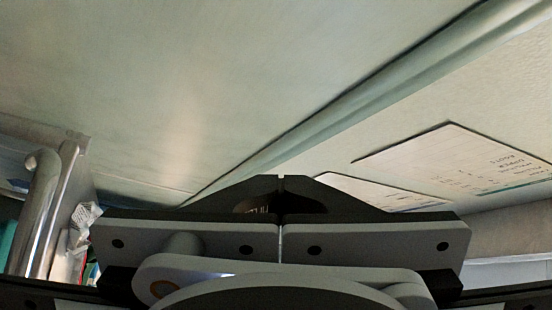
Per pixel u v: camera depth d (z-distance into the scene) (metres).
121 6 0.304
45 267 0.326
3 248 1.134
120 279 0.079
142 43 0.358
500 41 0.271
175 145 0.650
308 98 0.428
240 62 0.374
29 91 0.504
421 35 0.294
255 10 0.295
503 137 0.447
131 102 0.499
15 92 0.513
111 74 0.428
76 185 0.414
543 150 0.464
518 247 0.691
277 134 0.541
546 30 0.254
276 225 0.085
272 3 0.284
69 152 0.351
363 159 0.581
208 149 0.646
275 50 0.346
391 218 0.087
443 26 0.278
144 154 0.730
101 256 0.084
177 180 0.903
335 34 0.312
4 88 0.503
